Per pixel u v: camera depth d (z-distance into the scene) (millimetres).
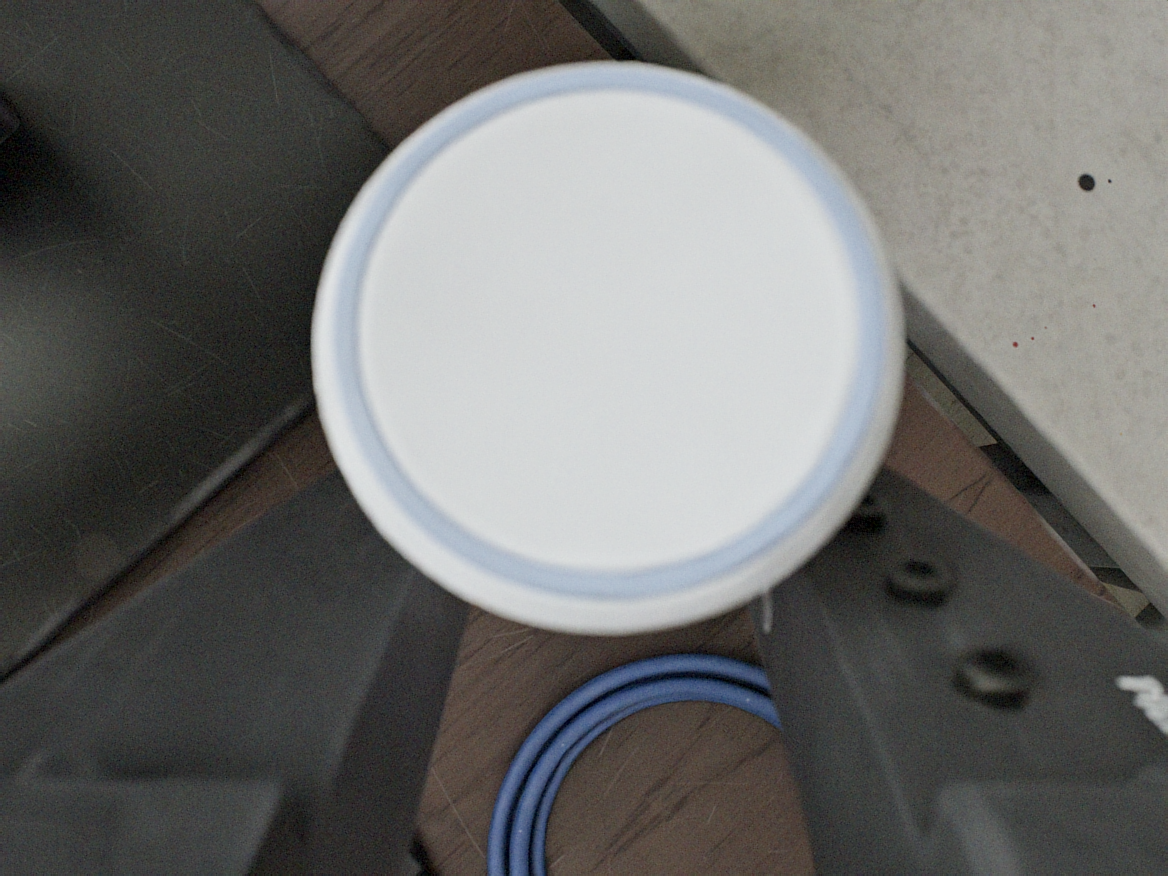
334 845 64
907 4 302
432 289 66
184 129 269
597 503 63
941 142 298
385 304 66
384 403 65
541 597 63
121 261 264
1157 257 299
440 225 67
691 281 66
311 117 272
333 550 95
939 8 303
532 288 66
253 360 264
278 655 78
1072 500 308
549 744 265
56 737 68
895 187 295
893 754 65
